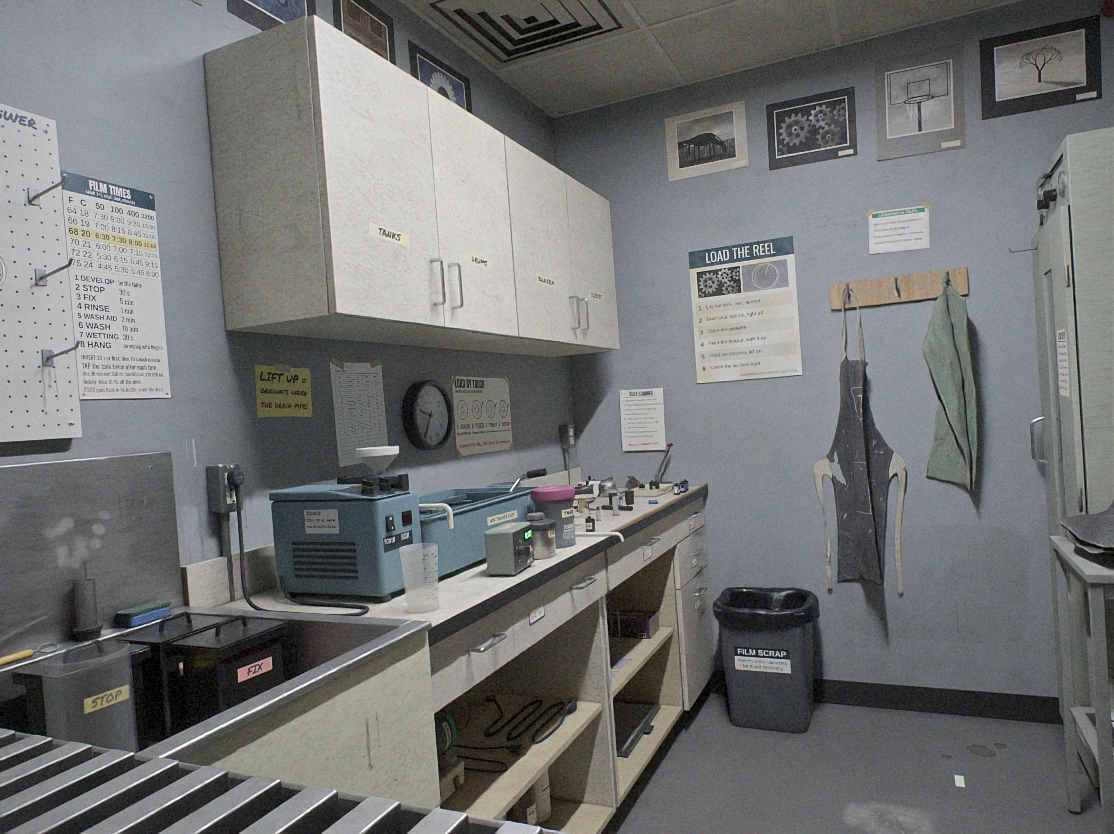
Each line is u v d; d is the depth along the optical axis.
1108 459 2.162
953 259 2.807
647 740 2.582
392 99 1.789
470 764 1.840
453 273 1.992
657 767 2.630
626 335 3.350
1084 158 2.152
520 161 2.394
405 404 2.282
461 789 1.720
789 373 3.064
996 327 2.760
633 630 2.745
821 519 3.044
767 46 2.898
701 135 3.169
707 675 3.122
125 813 0.233
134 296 1.499
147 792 0.257
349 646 1.331
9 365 1.262
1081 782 2.337
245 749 0.941
